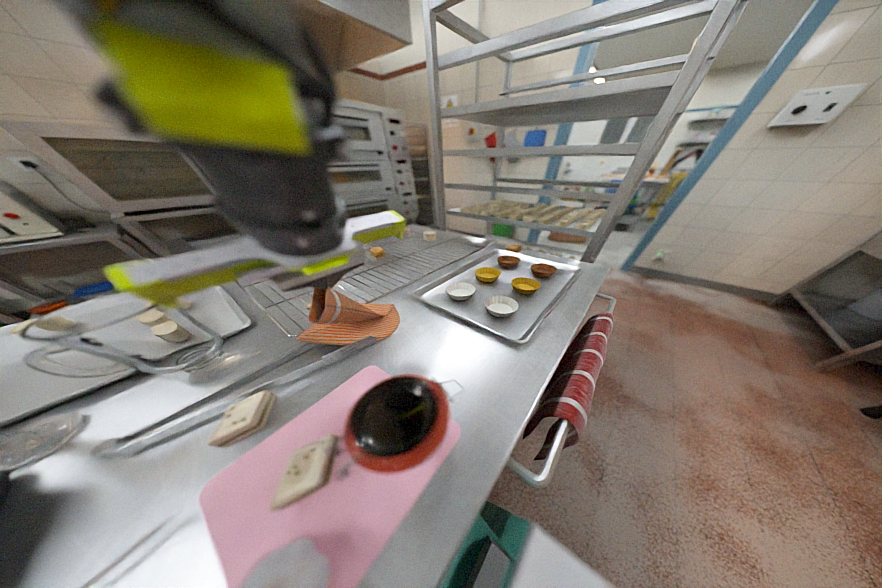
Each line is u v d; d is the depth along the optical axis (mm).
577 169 5371
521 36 472
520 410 229
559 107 570
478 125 1998
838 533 616
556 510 658
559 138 1743
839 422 876
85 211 1416
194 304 400
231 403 225
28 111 1161
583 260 677
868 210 1168
